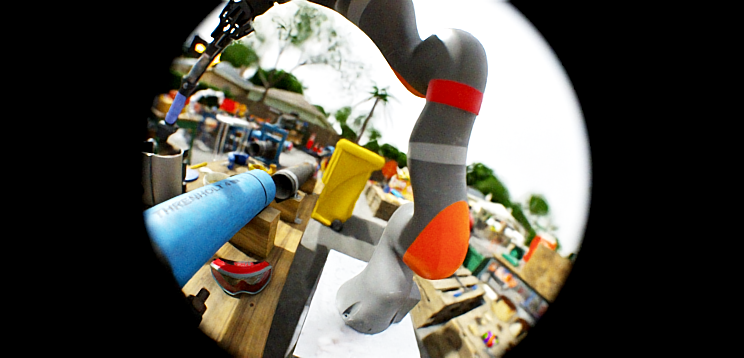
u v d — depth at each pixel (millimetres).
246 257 280
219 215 148
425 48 173
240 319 127
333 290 389
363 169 1802
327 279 426
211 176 364
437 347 516
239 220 198
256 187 276
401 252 281
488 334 371
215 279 153
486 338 354
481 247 1677
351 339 231
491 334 365
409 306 325
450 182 218
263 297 209
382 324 274
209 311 93
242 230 287
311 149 7435
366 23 165
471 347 336
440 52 152
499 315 558
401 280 307
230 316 118
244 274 190
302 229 553
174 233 63
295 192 547
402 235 284
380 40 198
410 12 140
